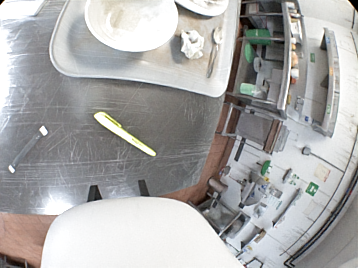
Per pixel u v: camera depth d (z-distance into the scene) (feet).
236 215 6.698
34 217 2.100
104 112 0.548
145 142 0.761
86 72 0.382
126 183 0.784
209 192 9.012
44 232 2.407
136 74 0.524
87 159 0.571
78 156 0.533
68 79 0.378
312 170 3.763
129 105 0.614
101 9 0.259
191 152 1.065
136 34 0.435
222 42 0.779
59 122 0.419
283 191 4.971
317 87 3.233
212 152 7.046
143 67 0.553
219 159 7.949
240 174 7.181
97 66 0.413
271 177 5.621
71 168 0.523
